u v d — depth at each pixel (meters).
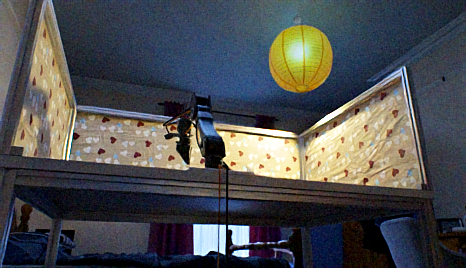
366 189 1.191
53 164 0.882
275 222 2.017
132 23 3.273
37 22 0.984
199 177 1.002
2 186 0.845
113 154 1.869
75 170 0.895
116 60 3.894
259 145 2.192
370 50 3.682
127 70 4.102
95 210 1.649
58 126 1.587
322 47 2.808
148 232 4.075
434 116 3.467
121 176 0.940
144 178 0.959
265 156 2.182
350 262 4.239
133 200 1.346
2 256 0.819
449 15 3.144
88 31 3.394
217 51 3.713
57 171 0.887
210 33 3.414
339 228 3.538
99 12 3.128
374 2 2.988
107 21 3.247
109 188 0.919
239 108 4.995
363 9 3.073
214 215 1.832
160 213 1.755
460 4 3.007
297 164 2.244
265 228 4.402
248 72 4.133
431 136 3.477
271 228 4.393
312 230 3.450
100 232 3.908
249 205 1.467
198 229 4.209
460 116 3.192
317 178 2.076
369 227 3.514
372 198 1.200
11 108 0.892
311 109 5.165
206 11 3.107
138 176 0.944
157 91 4.571
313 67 2.795
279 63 2.875
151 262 1.948
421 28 3.325
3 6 2.378
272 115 5.166
